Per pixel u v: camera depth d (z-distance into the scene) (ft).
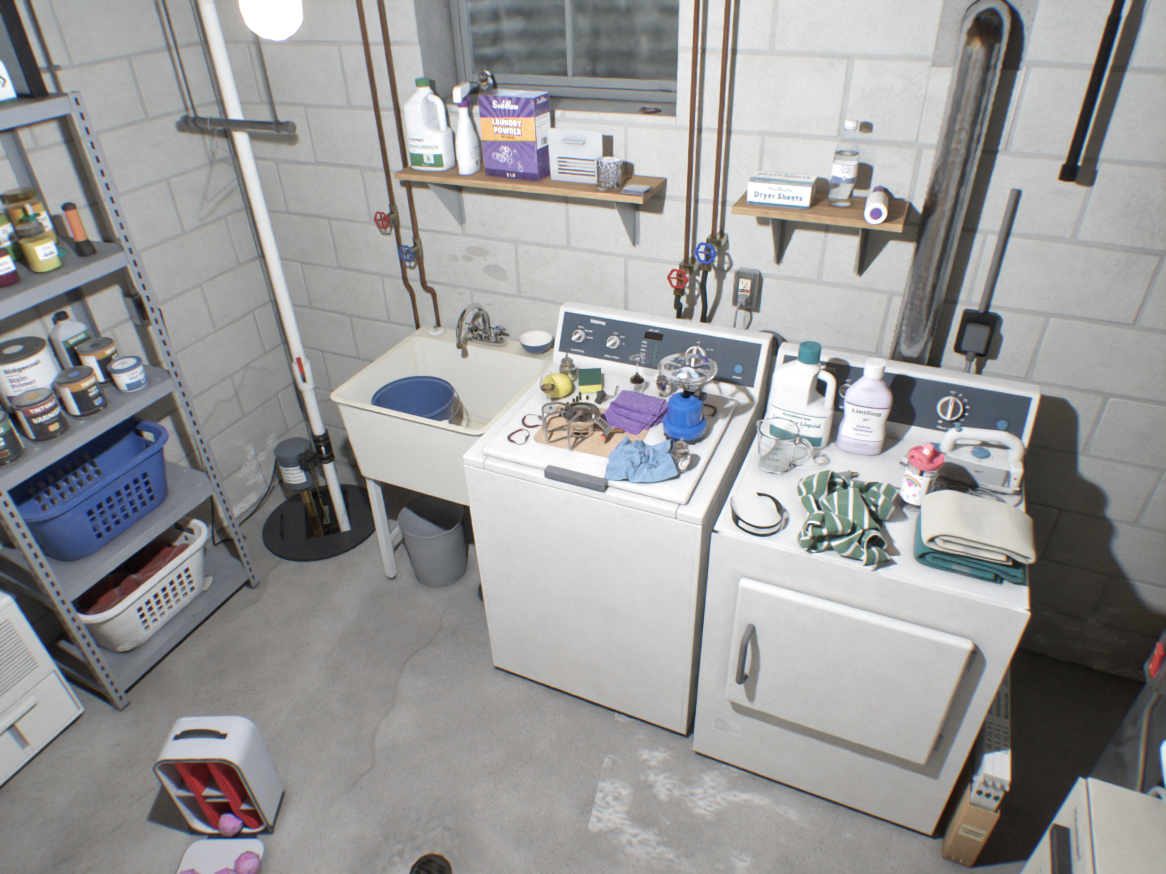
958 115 5.719
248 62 8.656
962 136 5.776
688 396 6.587
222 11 8.434
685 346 7.578
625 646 7.266
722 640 6.462
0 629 7.553
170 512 8.265
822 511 5.514
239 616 9.275
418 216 8.807
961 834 6.320
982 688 5.564
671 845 6.794
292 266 10.109
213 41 7.515
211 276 9.634
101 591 8.459
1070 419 6.919
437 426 7.636
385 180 8.732
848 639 5.712
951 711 5.808
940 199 6.080
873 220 6.040
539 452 6.682
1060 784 7.109
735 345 7.386
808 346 6.345
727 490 6.809
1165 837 3.911
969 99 5.626
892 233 6.729
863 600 5.598
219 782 6.514
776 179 6.455
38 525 7.191
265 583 9.740
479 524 7.213
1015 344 6.779
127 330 8.715
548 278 8.514
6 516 6.601
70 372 7.223
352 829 7.002
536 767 7.484
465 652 8.716
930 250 6.319
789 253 7.221
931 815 6.535
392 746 7.724
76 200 7.852
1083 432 6.929
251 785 6.596
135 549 7.925
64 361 7.835
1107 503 7.181
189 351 9.562
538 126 7.099
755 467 6.523
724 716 6.994
